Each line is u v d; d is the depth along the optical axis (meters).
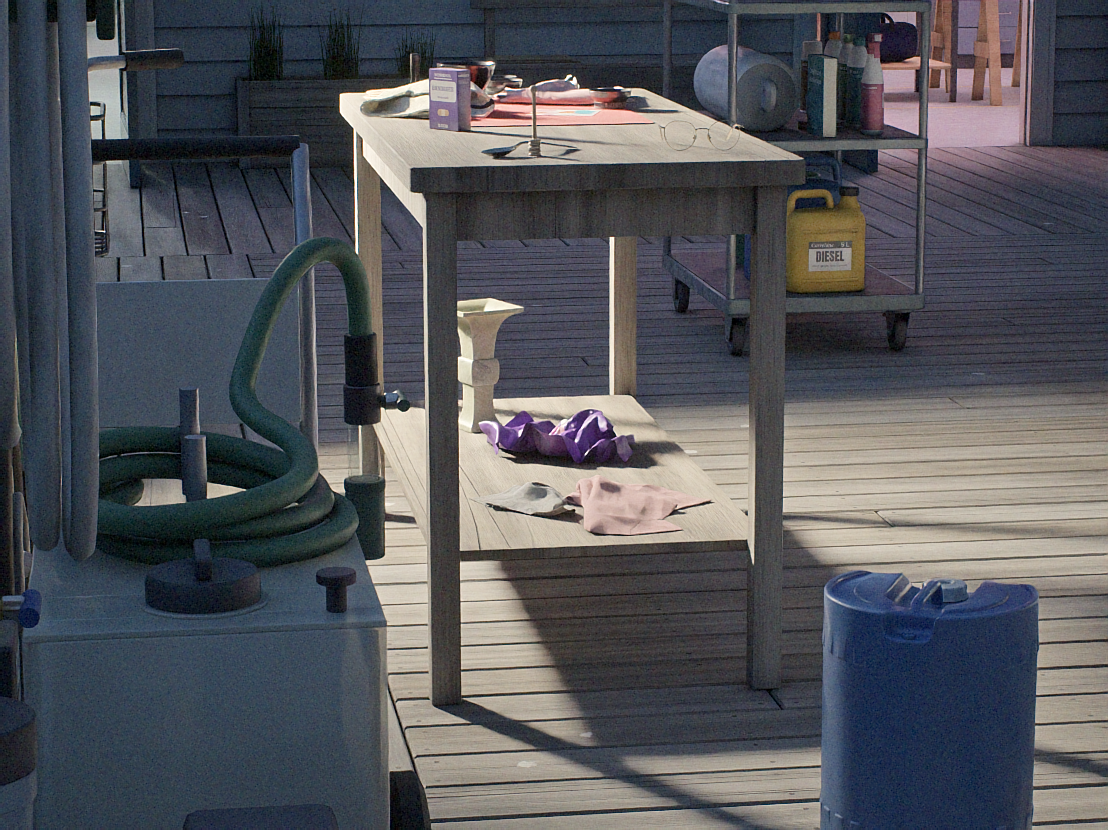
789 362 7.432
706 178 4.302
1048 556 5.367
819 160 7.687
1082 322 8.054
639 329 7.963
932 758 3.555
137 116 11.398
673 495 4.800
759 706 4.421
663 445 5.223
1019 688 3.583
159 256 9.497
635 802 3.970
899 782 3.571
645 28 12.626
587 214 4.326
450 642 4.412
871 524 5.627
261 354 3.359
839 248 7.482
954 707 3.541
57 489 1.821
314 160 12.198
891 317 7.567
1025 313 8.221
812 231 7.457
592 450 5.074
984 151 12.747
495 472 4.999
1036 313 8.220
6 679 1.912
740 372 7.296
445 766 4.134
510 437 5.119
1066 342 7.719
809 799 3.984
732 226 4.364
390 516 5.710
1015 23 17.686
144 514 2.986
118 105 15.342
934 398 6.932
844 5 7.295
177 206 10.855
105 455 3.292
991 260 9.302
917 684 3.539
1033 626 3.598
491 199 4.299
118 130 13.917
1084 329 7.936
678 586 5.154
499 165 4.255
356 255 3.495
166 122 12.381
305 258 3.415
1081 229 10.065
